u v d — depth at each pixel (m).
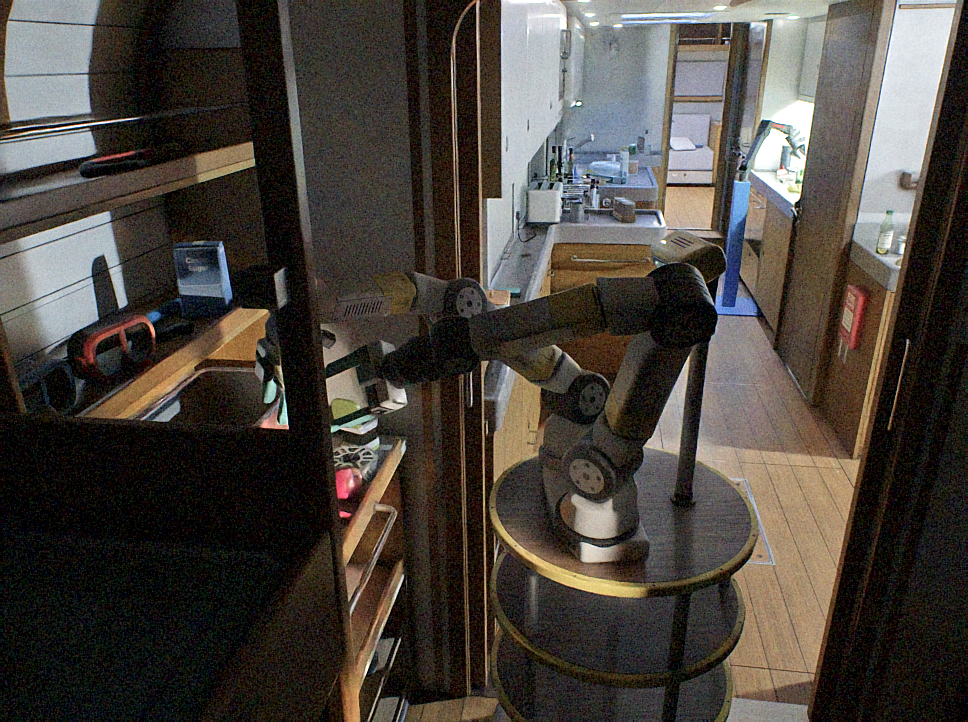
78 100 1.470
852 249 3.741
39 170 1.389
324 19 1.611
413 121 1.662
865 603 1.953
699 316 1.109
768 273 5.316
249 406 1.894
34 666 0.701
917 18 3.358
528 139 2.364
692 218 8.031
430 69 1.608
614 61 7.050
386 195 1.739
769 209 5.382
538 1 2.474
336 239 1.799
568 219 4.436
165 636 0.734
